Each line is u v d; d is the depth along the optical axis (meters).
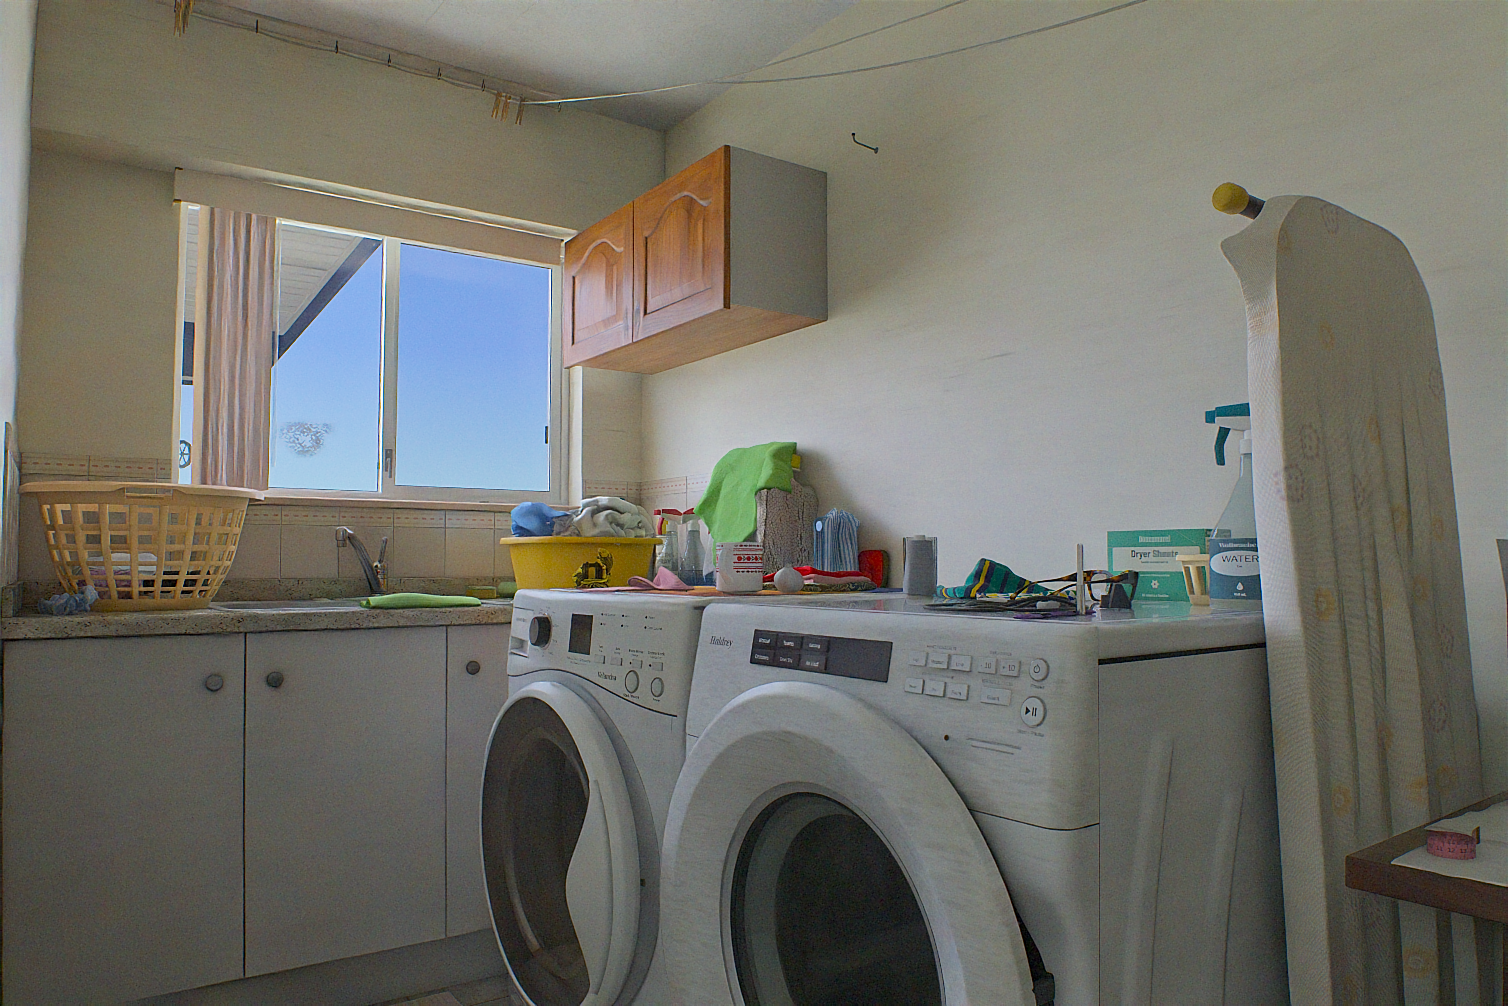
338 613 2.199
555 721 1.710
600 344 2.932
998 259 2.120
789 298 2.512
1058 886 0.932
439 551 2.963
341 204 2.782
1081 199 1.949
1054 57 2.007
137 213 2.540
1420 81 1.450
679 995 1.371
